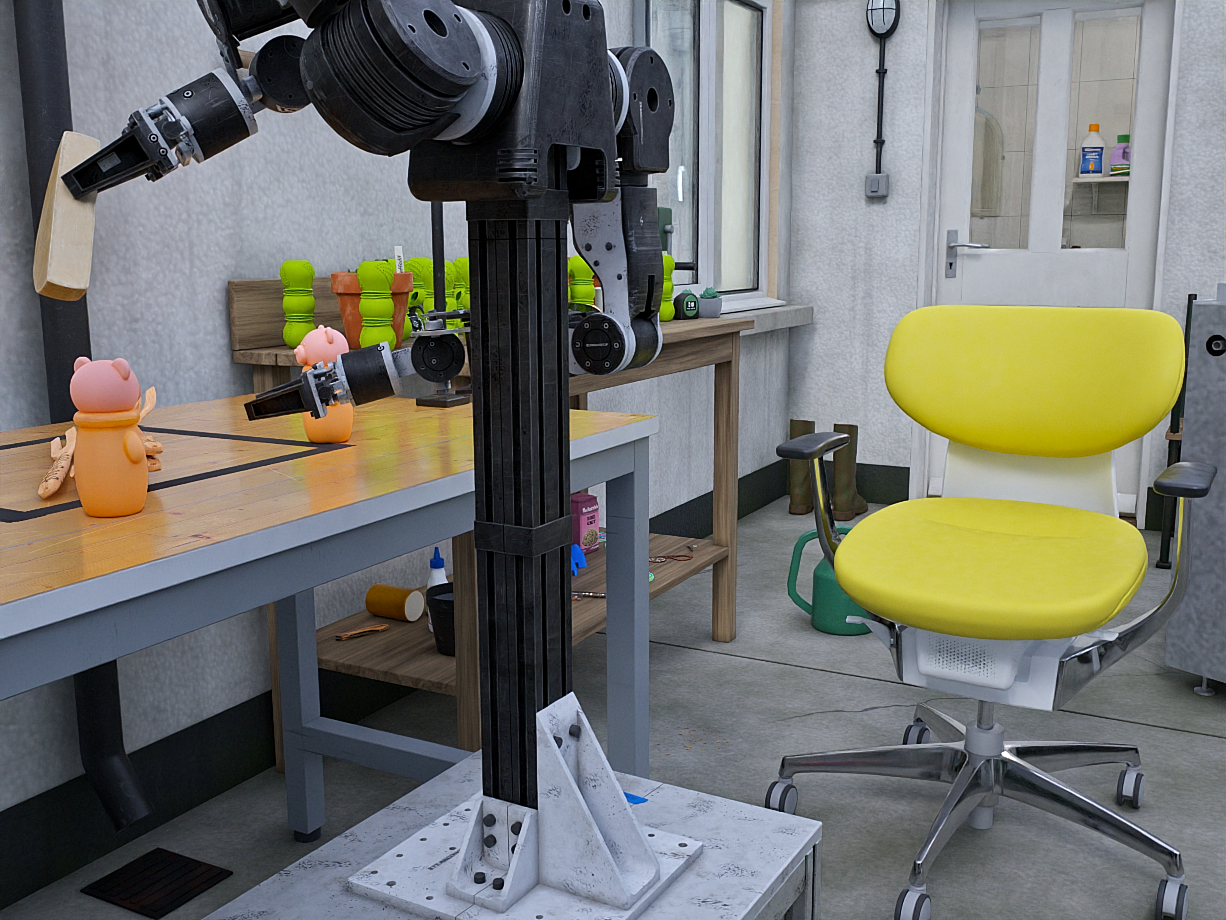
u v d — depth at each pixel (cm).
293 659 206.1
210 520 107.5
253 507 112.7
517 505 102.3
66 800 200.6
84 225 89.2
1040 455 218.0
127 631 93.5
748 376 456.9
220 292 222.0
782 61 462.1
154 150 87.9
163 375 211.9
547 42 91.5
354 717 265.4
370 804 226.9
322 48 82.1
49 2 177.6
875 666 299.3
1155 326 201.8
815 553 408.4
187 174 213.1
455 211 284.1
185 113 92.8
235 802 228.0
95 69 194.9
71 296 88.1
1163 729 259.8
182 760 222.4
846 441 215.7
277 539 105.8
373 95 82.0
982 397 218.1
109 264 200.2
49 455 141.4
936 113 459.3
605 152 100.2
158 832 216.5
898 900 182.1
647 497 172.6
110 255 200.2
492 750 107.3
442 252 179.8
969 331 221.7
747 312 432.8
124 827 196.2
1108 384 204.5
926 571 192.7
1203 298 418.5
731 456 308.6
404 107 82.8
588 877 103.8
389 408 180.4
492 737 107.1
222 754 231.2
